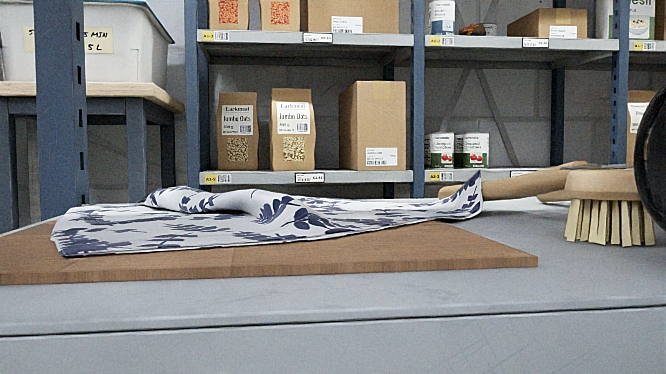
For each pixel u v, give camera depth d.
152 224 0.315
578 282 0.196
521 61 2.027
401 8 1.971
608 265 0.225
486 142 1.660
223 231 0.285
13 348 0.153
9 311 0.163
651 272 0.211
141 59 1.389
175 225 0.310
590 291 0.183
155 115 1.501
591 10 2.067
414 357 0.168
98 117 1.781
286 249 0.243
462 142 1.757
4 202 1.307
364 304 0.169
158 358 0.158
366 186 1.989
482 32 1.830
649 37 1.819
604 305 0.176
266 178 1.545
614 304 0.176
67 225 0.313
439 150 1.644
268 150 1.936
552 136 2.050
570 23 1.777
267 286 0.193
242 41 1.515
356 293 0.182
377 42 1.565
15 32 1.311
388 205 0.464
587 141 2.093
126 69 1.356
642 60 2.021
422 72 1.586
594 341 0.176
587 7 2.064
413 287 0.190
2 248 0.249
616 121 1.683
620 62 1.666
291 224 0.285
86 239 0.260
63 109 0.481
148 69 1.482
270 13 1.560
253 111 1.686
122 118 1.791
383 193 1.987
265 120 1.930
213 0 1.538
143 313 0.161
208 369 0.160
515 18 2.029
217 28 1.546
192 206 0.387
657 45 1.680
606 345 0.177
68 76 0.480
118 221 0.330
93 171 1.861
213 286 0.193
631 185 0.265
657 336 0.179
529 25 1.827
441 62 1.987
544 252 0.255
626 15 1.660
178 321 0.158
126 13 1.340
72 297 0.179
